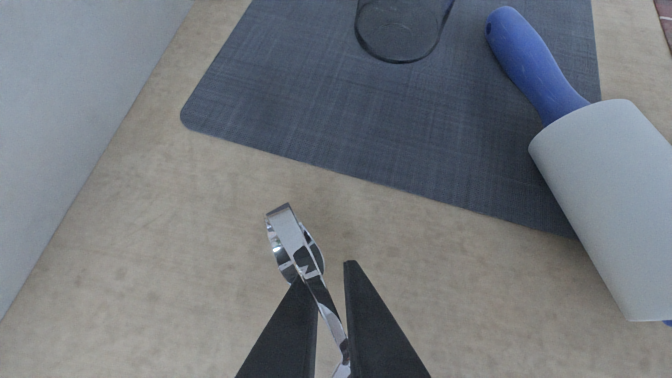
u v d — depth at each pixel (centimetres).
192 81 20.6
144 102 19.7
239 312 14.7
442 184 17.7
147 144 18.4
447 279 15.7
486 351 14.3
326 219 16.8
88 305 14.5
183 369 13.6
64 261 15.4
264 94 20.1
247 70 20.9
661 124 20.5
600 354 14.4
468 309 15.1
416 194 17.5
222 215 16.7
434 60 22.0
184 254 15.7
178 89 20.3
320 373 13.7
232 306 14.8
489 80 21.3
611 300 15.5
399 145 18.8
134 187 17.2
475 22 23.9
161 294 14.9
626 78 22.2
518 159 18.6
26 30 13.0
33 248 15.1
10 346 13.7
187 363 13.7
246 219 16.6
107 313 14.4
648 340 14.8
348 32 22.9
